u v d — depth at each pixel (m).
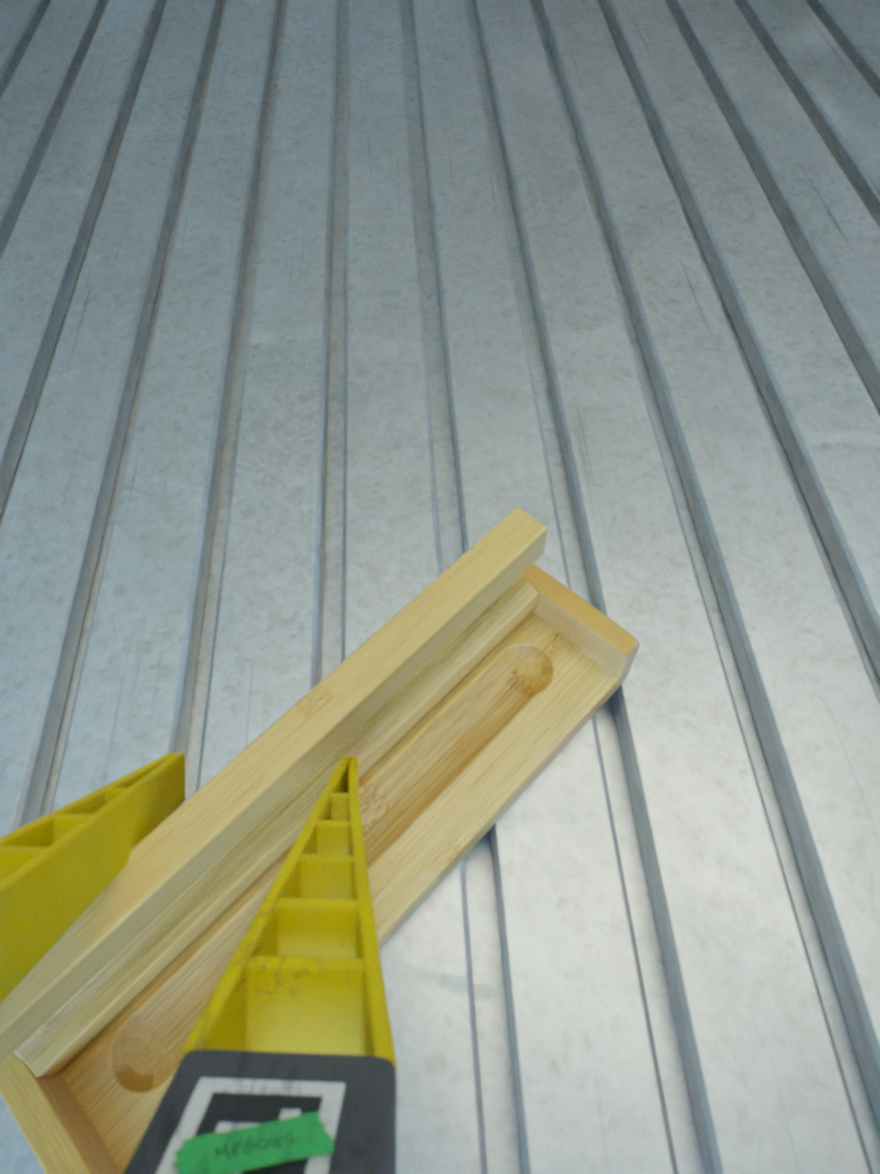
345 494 0.271
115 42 0.480
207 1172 0.060
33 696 0.233
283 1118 0.066
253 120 0.418
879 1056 0.173
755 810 0.204
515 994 0.183
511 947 0.189
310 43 0.465
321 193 0.376
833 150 0.386
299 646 0.238
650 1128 0.168
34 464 0.286
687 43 0.466
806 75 0.414
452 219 0.358
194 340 0.320
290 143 0.403
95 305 0.337
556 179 0.372
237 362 0.329
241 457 0.283
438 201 0.367
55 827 0.138
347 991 0.090
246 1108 0.067
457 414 0.289
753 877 0.195
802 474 0.273
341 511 0.282
